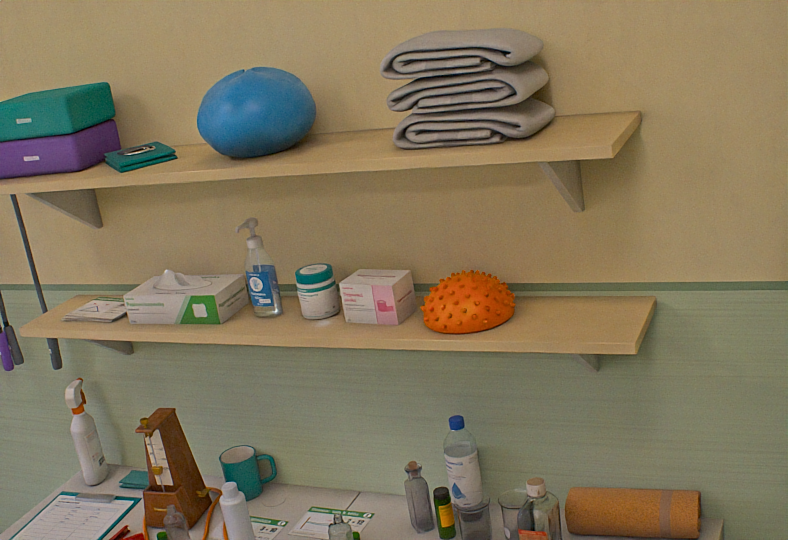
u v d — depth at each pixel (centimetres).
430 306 172.2
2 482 261.5
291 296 200.9
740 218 160.8
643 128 162.6
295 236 196.6
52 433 245.7
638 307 167.1
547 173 155.2
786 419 168.5
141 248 213.6
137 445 234.2
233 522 186.2
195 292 193.1
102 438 238.5
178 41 192.8
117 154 187.7
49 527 213.1
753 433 171.8
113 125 199.4
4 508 265.1
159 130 201.5
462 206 180.2
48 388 240.6
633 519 175.7
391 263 189.9
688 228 164.9
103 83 196.1
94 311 208.1
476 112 154.0
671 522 173.2
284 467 217.6
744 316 165.8
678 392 175.1
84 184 182.6
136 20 195.2
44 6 203.3
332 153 166.2
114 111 198.6
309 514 204.8
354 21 176.8
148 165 183.0
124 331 196.3
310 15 179.8
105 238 216.9
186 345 217.4
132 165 182.0
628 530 177.0
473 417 193.9
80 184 183.0
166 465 204.8
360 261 192.5
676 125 160.2
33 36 207.1
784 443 170.0
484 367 189.3
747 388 169.6
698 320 169.4
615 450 183.9
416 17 172.0
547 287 178.7
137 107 201.9
